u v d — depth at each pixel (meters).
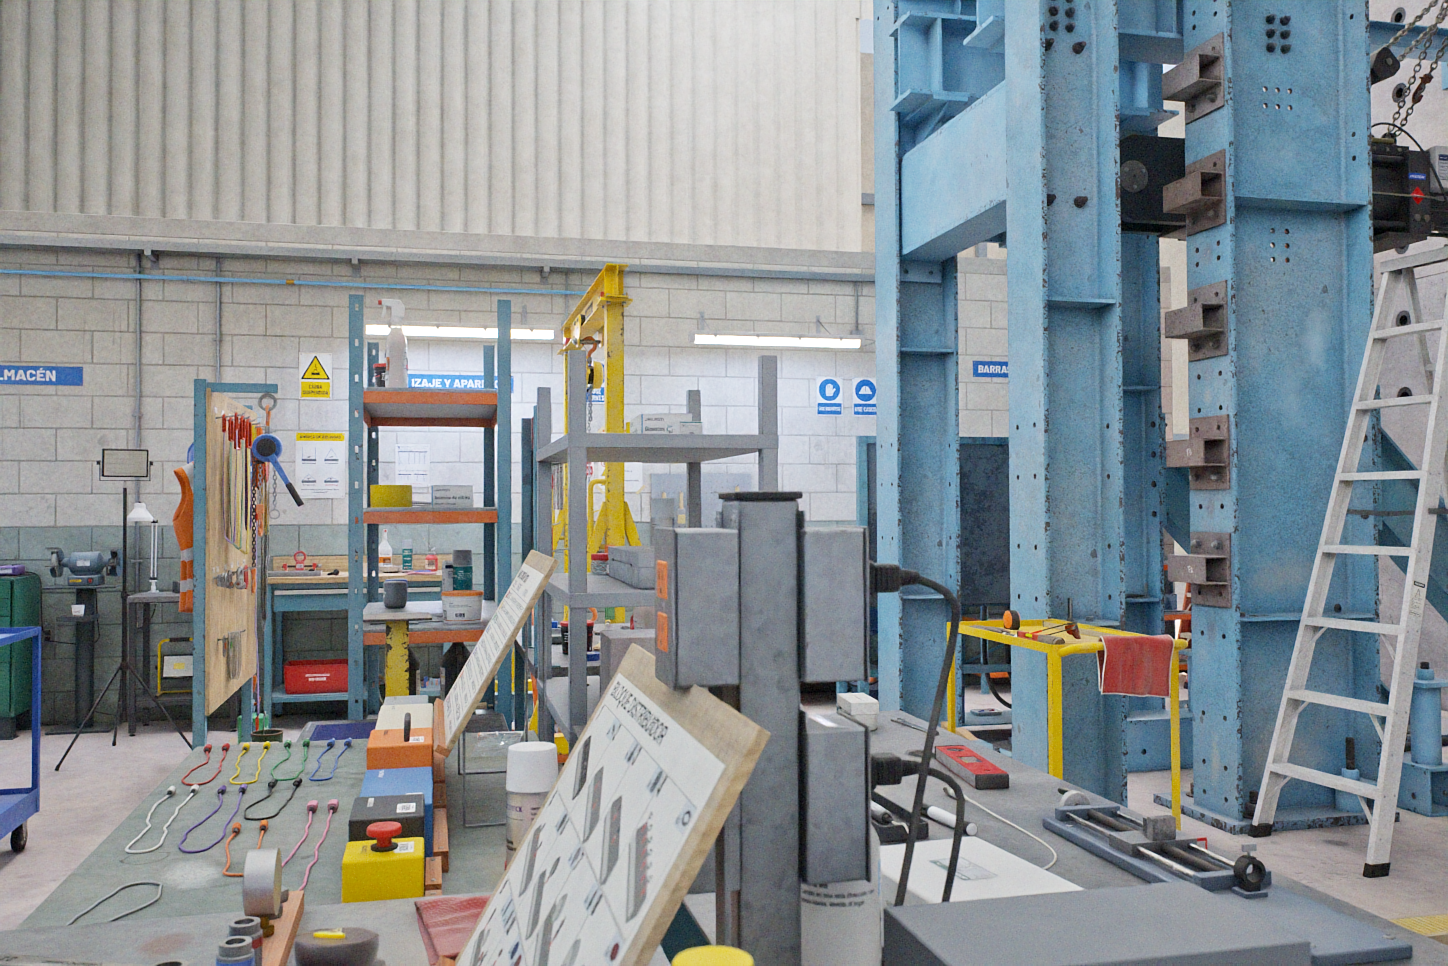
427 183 12.807
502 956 0.949
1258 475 4.978
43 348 7.308
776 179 13.771
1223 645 4.853
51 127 11.984
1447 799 5.066
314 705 7.633
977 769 1.881
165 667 7.089
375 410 4.046
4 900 4.000
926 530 6.230
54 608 7.291
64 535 7.313
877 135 6.323
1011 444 4.857
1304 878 4.165
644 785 0.846
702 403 8.278
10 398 7.259
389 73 12.769
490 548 4.431
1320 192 5.080
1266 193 5.017
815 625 0.897
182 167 12.232
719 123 13.588
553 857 0.972
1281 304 5.022
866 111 20.355
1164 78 5.039
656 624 0.932
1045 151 4.626
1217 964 0.751
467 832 1.836
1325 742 5.026
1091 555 4.787
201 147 12.279
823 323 8.503
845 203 13.927
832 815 0.897
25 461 7.273
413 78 12.823
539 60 13.120
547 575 1.872
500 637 1.970
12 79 11.878
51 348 7.318
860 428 8.548
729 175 13.603
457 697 2.078
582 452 2.472
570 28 13.209
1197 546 4.978
